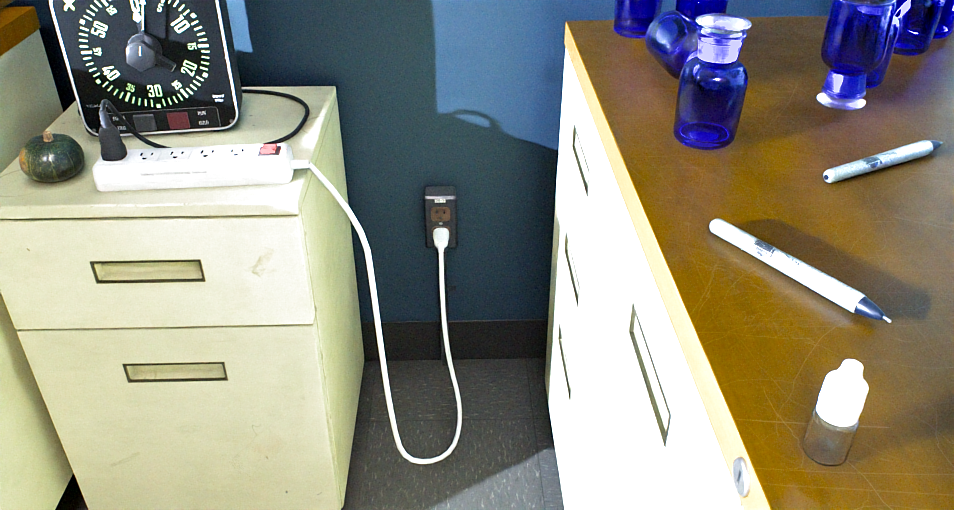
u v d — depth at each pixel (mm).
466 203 1401
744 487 409
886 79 855
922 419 429
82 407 1098
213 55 1038
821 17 1046
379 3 1209
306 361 1060
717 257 566
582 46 961
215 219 938
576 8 1218
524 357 1593
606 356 803
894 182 658
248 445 1144
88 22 992
